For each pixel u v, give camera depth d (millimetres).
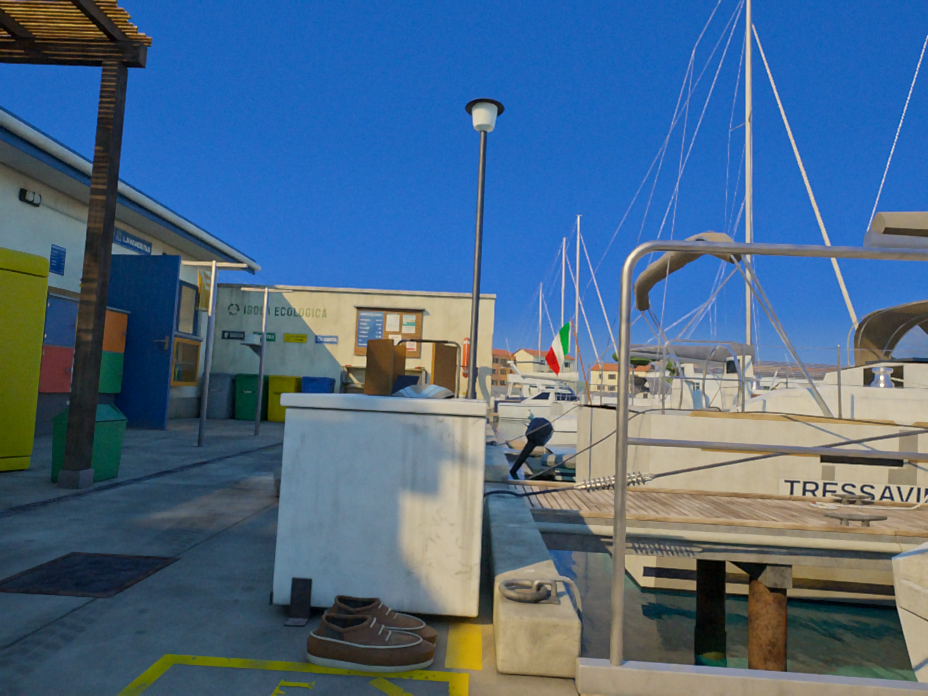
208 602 1495
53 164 5108
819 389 5007
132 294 6661
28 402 3396
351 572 1418
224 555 1906
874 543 2742
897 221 6215
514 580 1354
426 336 9404
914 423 4478
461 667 1205
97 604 1450
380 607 1303
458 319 9408
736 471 4528
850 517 2837
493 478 3800
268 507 2680
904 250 1185
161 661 1169
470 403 1431
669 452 4573
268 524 2355
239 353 9488
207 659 1186
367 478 1434
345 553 1422
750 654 2868
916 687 1121
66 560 1775
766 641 2805
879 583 4488
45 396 5371
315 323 9483
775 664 2786
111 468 3238
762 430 4518
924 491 4408
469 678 1161
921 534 2757
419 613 1463
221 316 9545
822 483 4468
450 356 2232
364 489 1432
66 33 3200
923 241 6229
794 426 4499
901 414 4894
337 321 9473
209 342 5156
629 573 5016
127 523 2261
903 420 4880
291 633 1331
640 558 4714
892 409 4909
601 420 6400
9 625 1309
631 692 1129
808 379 4824
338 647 1174
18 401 3349
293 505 1435
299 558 1425
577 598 1329
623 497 1165
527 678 1173
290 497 1437
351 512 1429
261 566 1809
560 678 1181
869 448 4446
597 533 2779
